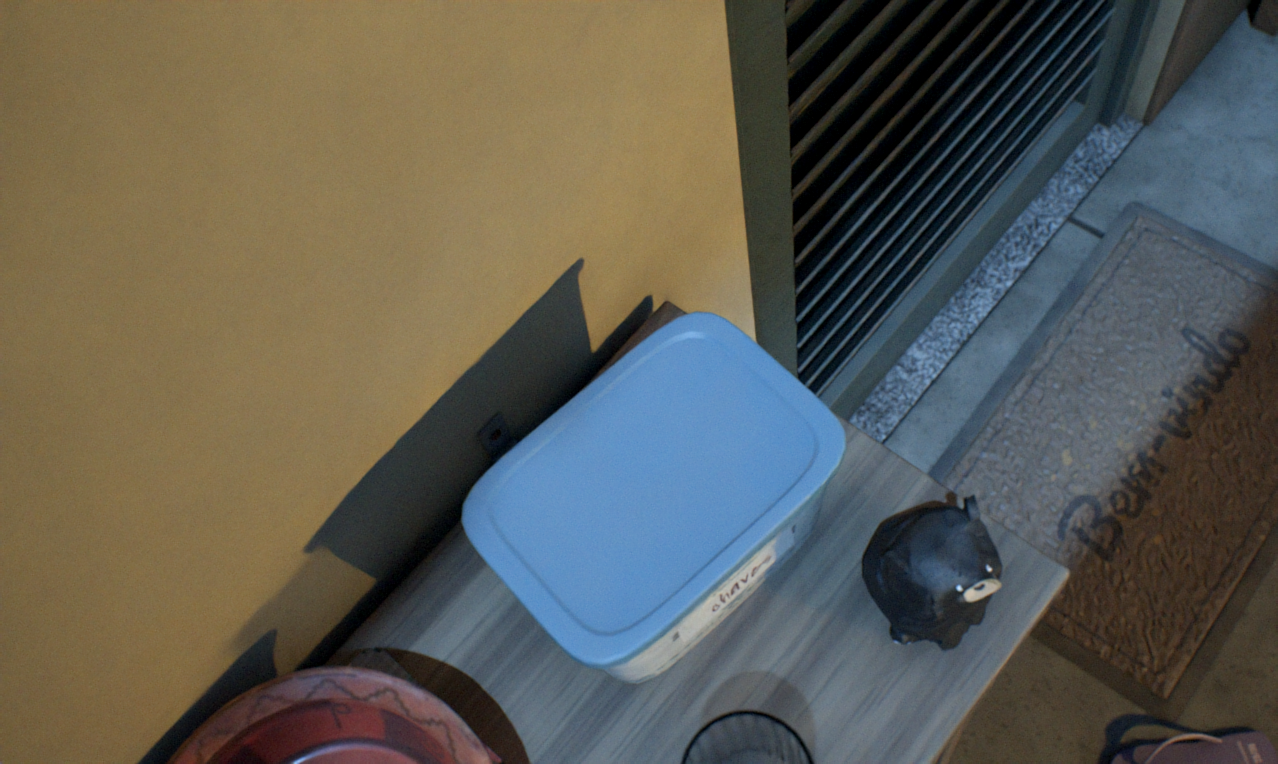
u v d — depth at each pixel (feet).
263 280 1.738
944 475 5.198
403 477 2.343
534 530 2.131
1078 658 4.788
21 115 1.305
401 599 2.459
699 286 2.929
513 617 2.413
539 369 2.531
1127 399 5.253
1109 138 5.914
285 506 2.090
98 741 2.044
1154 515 4.996
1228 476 5.038
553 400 2.659
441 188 1.940
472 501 2.164
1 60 1.254
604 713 2.302
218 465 1.888
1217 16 5.756
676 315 2.693
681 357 2.257
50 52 1.291
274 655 2.336
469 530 2.139
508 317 2.319
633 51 2.150
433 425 2.324
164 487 1.818
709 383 2.225
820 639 2.318
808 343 4.548
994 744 4.690
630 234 2.515
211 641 2.142
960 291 5.618
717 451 2.159
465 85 1.846
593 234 2.396
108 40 1.336
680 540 2.090
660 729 2.276
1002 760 4.659
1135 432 5.180
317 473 2.110
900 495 2.434
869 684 2.268
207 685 2.210
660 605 2.037
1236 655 4.735
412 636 2.420
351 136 1.715
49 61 1.296
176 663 2.095
